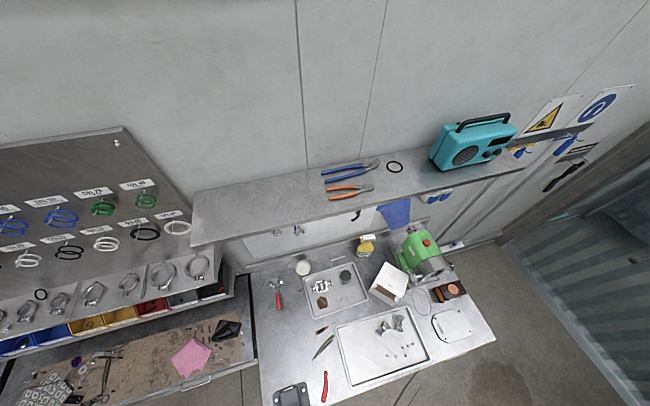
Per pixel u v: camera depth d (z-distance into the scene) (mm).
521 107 926
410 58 624
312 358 1178
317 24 500
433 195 1202
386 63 616
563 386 1821
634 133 1429
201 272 992
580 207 2703
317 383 1117
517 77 790
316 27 504
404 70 647
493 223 2201
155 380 1117
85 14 393
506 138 787
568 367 1895
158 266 1006
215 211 739
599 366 1901
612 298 2228
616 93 1033
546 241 2593
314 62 561
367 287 1395
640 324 2094
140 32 430
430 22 564
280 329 1255
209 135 636
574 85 910
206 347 1193
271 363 1163
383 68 625
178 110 560
